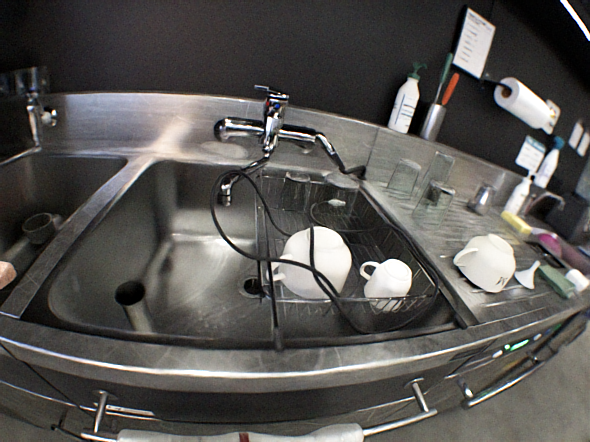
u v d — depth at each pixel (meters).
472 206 0.666
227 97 0.520
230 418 0.272
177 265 0.563
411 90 0.554
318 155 0.627
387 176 0.689
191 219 0.629
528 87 0.604
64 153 0.475
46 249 0.229
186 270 0.558
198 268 0.573
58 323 0.166
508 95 0.563
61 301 0.209
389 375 0.231
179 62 0.498
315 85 0.581
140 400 0.214
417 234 0.454
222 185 0.332
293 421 0.310
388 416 0.445
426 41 0.524
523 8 0.431
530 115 0.547
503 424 0.780
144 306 0.274
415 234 0.444
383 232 0.511
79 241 0.257
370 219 0.568
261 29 0.483
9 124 0.407
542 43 0.498
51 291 0.192
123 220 0.381
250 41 0.497
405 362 0.215
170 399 0.213
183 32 0.457
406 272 0.322
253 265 0.623
